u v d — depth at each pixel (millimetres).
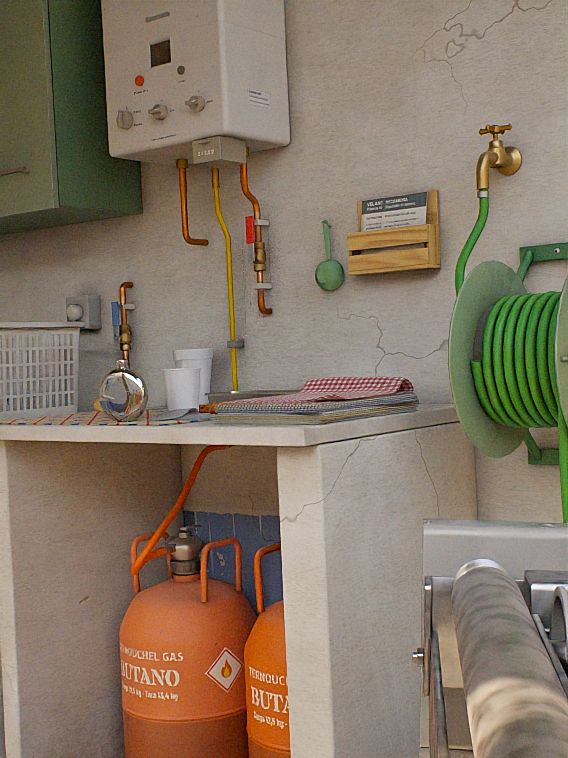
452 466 2098
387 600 1909
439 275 2203
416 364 2246
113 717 2466
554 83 2037
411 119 2225
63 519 2363
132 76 2389
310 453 1771
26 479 2287
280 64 2381
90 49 2572
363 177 2302
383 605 1899
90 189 2562
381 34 2258
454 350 1783
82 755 2393
